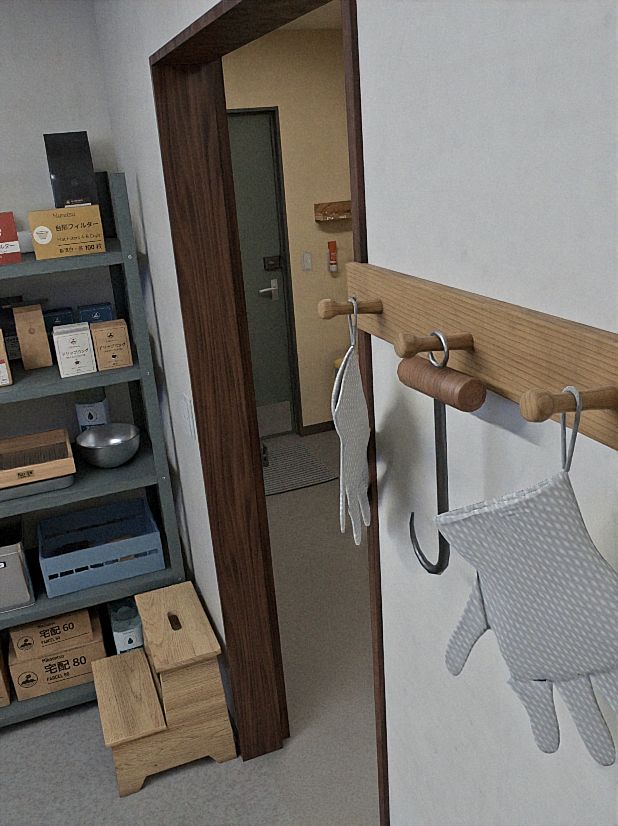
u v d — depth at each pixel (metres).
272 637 2.228
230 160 1.749
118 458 2.379
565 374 0.484
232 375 1.883
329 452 4.546
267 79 4.046
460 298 0.588
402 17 0.618
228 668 2.252
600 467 0.495
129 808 2.154
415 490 0.774
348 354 0.726
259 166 4.256
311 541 3.551
